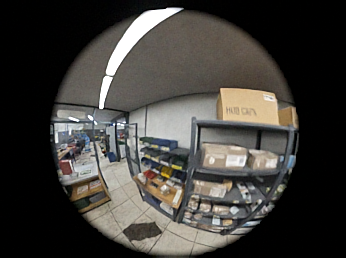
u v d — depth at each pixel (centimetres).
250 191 25.2
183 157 93.8
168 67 40.9
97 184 60.7
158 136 121.3
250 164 27.3
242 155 30.5
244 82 34.5
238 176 54.2
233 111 34.2
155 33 10.8
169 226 48.2
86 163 67.6
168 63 36.2
